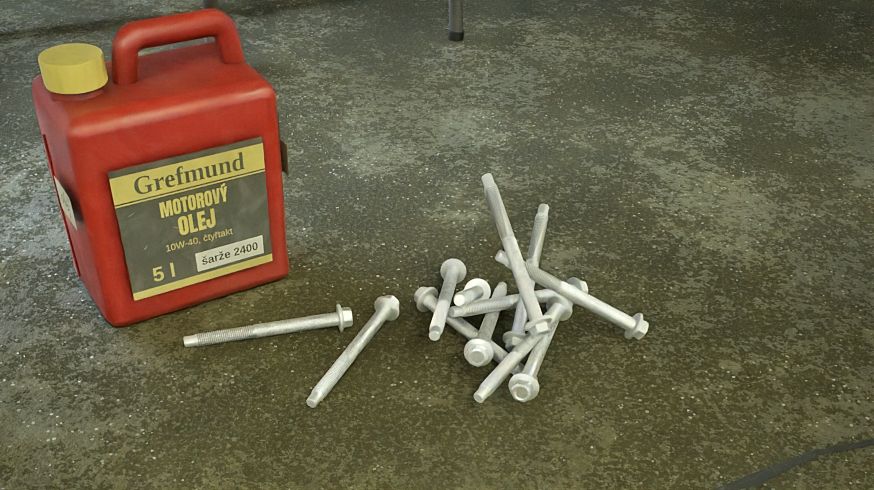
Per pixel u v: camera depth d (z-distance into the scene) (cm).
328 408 74.0
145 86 73.6
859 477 68.5
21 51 133.4
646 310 84.8
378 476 68.2
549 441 71.2
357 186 102.7
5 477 67.8
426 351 79.8
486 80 126.4
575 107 119.7
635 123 116.0
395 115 117.3
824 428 72.6
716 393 75.8
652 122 116.3
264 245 83.1
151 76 75.2
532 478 68.2
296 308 84.6
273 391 75.6
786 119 117.3
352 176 104.5
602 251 92.6
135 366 77.9
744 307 85.2
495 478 68.1
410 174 105.0
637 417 73.4
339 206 99.2
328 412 73.6
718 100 121.7
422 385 76.3
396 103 120.2
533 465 69.2
